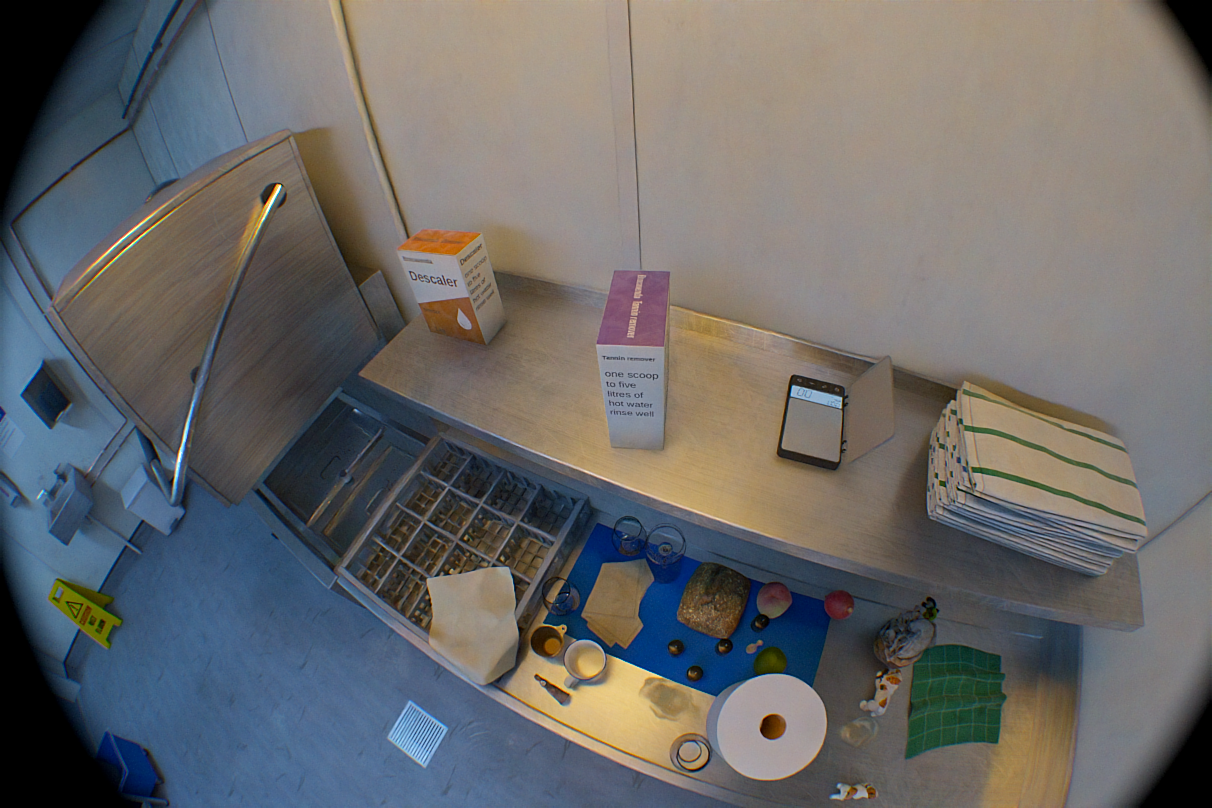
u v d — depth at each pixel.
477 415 0.576
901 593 0.880
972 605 0.819
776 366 0.612
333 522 1.215
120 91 0.911
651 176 0.524
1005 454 0.358
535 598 0.919
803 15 0.312
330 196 0.823
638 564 0.996
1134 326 0.313
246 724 1.159
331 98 0.604
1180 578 0.334
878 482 0.472
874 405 0.476
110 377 0.367
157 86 0.766
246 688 1.290
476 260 0.594
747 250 0.545
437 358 0.661
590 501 1.126
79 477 1.200
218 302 0.552
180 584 1.600
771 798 0.613
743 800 0.610
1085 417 0.432
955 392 0.523
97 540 1.337
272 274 0.649
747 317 0.622
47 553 0.899
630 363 0.420
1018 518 0.346
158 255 0.413
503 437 0.549
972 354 0.483
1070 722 0.450
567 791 1.186
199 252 0.488
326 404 1.428
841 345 0.581
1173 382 0.304
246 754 1.050
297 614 1.616
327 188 0.806
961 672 0.711
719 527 0.470
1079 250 0.315
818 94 0.367
